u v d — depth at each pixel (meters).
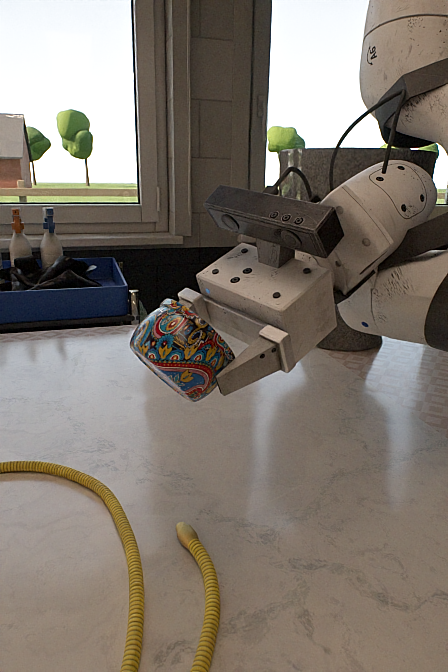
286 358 0.356
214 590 0.359
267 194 0.376
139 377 0.771
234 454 0.560
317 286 0.372
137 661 0.307
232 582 0.381
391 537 0.432
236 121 1.579
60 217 1.590
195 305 0.416
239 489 0.496
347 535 0.434
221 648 0.326
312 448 0.575
